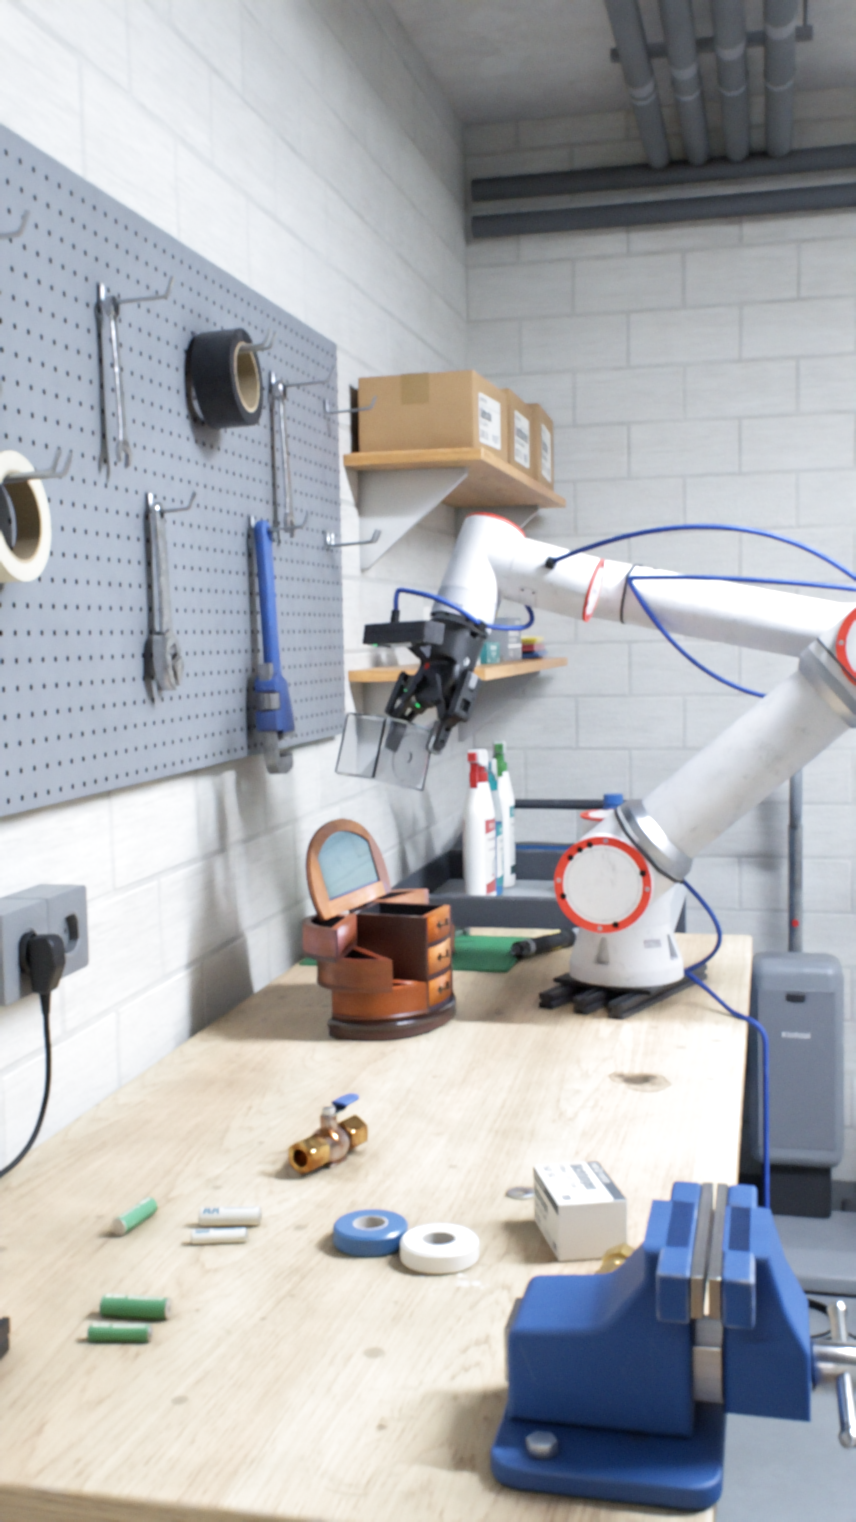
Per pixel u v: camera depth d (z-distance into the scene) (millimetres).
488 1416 913
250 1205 1254
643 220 3303
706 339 3355
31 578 1314
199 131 1861
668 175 3276
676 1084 1565
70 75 1524
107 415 1554
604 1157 1353
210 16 1899
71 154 1525
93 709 1521
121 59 1642
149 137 1714
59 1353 1005
